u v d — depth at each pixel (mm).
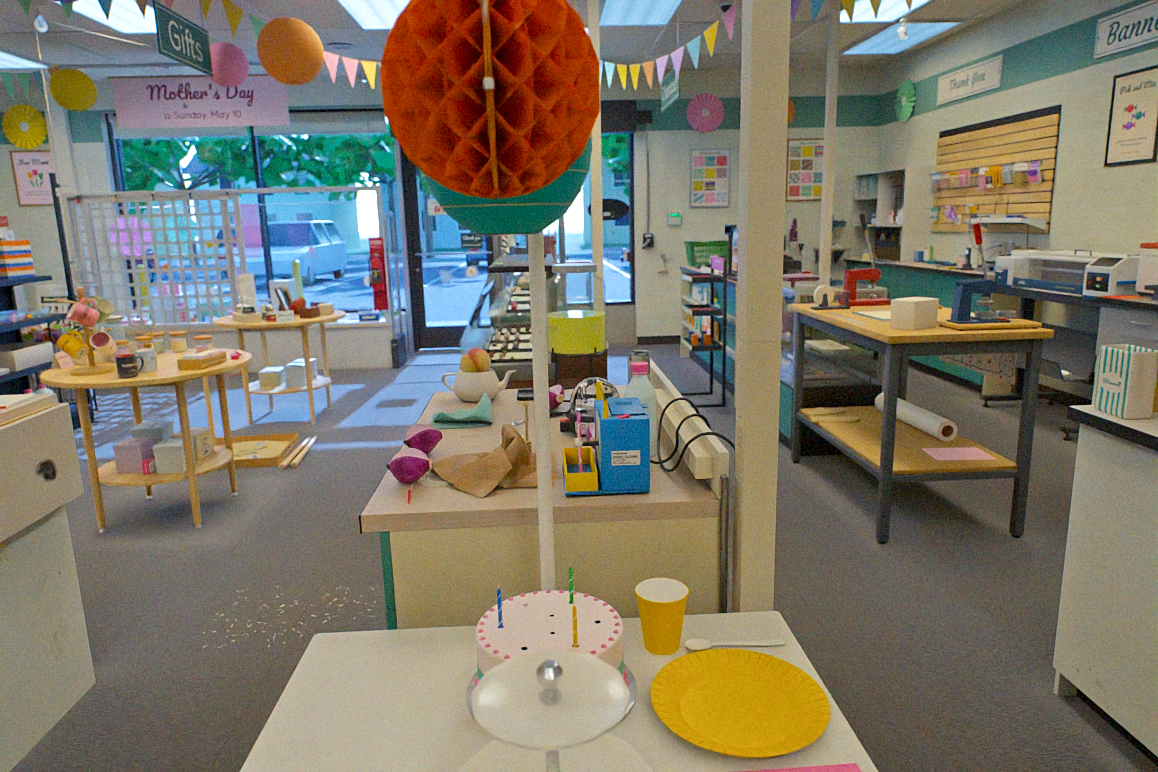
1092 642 2019
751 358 1224
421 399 6166
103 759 2038
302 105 7870
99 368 3455
